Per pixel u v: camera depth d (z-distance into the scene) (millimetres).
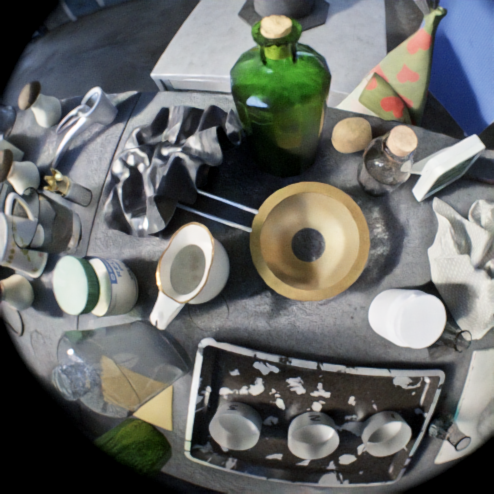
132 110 380
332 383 273
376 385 269
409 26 1545
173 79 504
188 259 305
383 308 247
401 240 316
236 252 318
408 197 330
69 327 290
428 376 264
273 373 279
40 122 345
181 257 296
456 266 280
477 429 223
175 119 339
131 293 281
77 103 396
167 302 230
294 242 320
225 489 222
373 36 500
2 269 311
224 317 299
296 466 237
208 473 232
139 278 311
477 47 859
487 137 1300
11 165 265
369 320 287
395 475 210
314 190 295
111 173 331
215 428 239
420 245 314
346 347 286
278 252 317
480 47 843
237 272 312
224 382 275
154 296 305
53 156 367
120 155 328
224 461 233
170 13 1655
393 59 308
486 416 219
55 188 269
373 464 232
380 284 304
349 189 334
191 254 306
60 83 1554
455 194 329
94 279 221
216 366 281
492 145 1286
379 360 280
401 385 267
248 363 282
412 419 250
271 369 280
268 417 262
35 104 315
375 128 356
